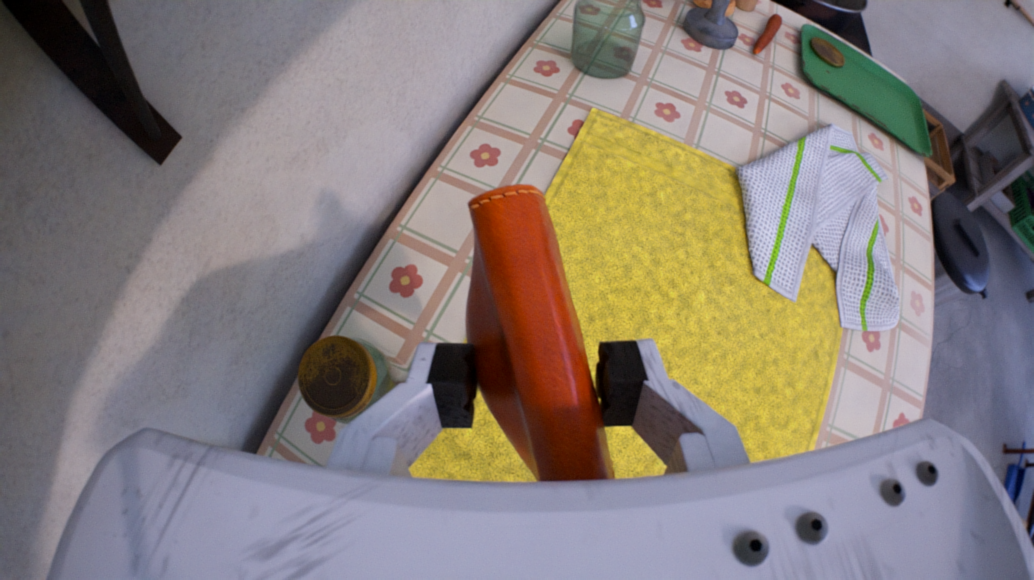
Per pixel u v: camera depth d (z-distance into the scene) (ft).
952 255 2.326
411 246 1.535
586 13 2.032
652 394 0.287
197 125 0.721
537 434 0.291
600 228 1.510
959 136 3.984
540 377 0.285
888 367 1.235
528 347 0.287
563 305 0.299
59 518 0.510
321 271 1.434
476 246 0.336
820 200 1.496
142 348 0.772
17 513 0.371
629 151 1.636
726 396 1.257
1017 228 3.047
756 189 1.465
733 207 1.521
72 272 0.532
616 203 1.546
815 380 1.244
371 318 1.437
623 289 1.419
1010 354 3.225
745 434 1.202
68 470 0.560
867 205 1.472
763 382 1.262
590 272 1.448
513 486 0.200
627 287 1.421
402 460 0.258
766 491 0.172
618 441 1.231
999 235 4.007
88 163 0.500
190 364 0.956
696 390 1.273
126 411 0.751
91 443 0.638
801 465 0.182
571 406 0.284
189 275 0.865
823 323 1.320
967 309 3.628
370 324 1.429
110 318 0.657
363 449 0.246
